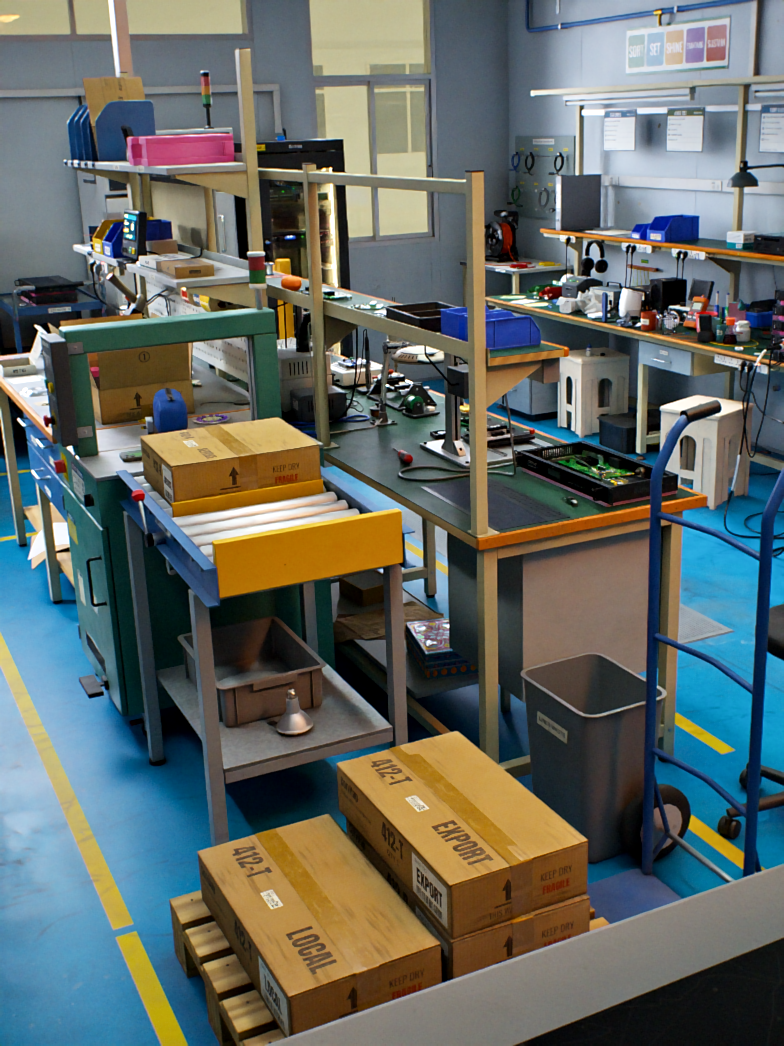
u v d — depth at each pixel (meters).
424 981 2.367
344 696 3.347
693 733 3.670
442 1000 0.236
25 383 4.718
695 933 0.252
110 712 3.934
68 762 3.632
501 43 8.298
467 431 3.867
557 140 7.948
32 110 7.154
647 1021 0.211
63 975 2.717
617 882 2.962
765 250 5.932
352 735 3.133
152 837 3.233
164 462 3.160
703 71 6.633
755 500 5.818
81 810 3.372
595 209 7.552
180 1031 2.536
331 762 3.579
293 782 3.478
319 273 3.743
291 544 2.809
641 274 7.410
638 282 7.450
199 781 3.501
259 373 3.788
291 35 7.681
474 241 2.817
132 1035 2.530
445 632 3.872
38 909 2.951
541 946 2.463
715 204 6.718
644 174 7.230
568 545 3.216
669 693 3.446
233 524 3.069
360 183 3.323
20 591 4.997
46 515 4.739
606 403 7.314
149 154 3.996
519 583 3.201
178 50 7.415
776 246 5.861
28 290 6.750
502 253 8.490
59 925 2.888
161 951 2.785
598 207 7.557
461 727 3.757
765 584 2.410
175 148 4.029
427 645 3.780
